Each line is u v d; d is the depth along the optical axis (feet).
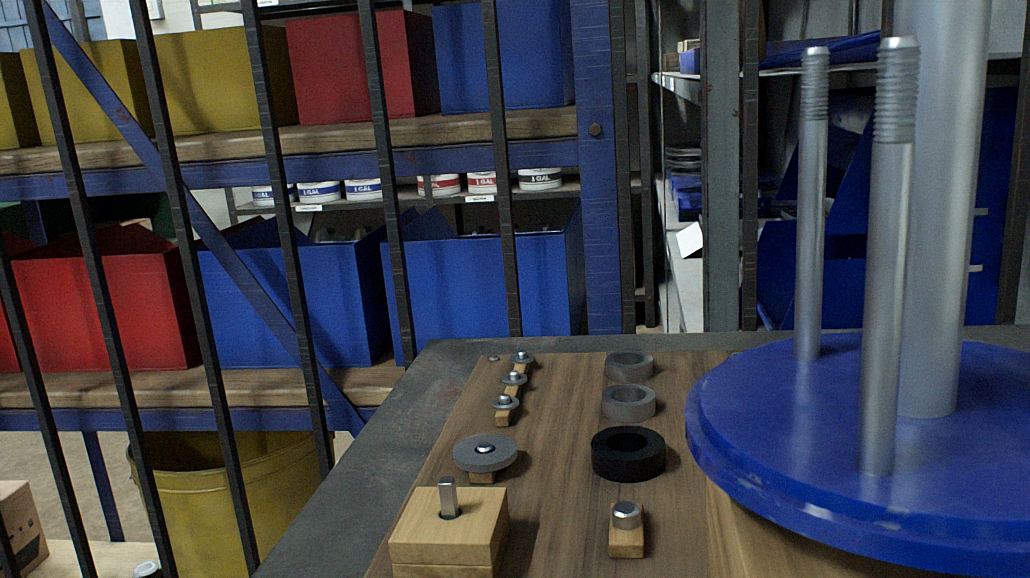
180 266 2.991
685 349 1.739
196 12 9.195
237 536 3.408
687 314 4.223
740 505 0.631
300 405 2.744
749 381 0.716
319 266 2.800
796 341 0.758
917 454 0.563
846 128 3.228
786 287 3.896
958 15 0.529
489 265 2.702
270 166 2.347
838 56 3.647
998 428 0.591
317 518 1.166
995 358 0.722
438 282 2.749
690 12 9.773
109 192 2.596
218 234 2.560
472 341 1.910
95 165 2.585
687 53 4.173
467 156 2.377
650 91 10.131
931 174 0.564
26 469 7.034
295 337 2.631
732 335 1.804
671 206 7.528
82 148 2.680
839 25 6.238
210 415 2.801
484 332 2.780
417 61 3.019
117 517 4.873
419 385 1.656
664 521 1.036
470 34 2.845
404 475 1.275
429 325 2.804
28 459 7.239
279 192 2.368
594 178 2.328
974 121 0.553
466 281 2.732
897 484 0.526
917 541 0.484
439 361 1.790
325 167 2.456
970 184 0.567
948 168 0.559
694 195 7.341
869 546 0.501
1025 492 0.504
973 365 0.710
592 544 0.999
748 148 2.123
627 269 2.276
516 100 2.888
